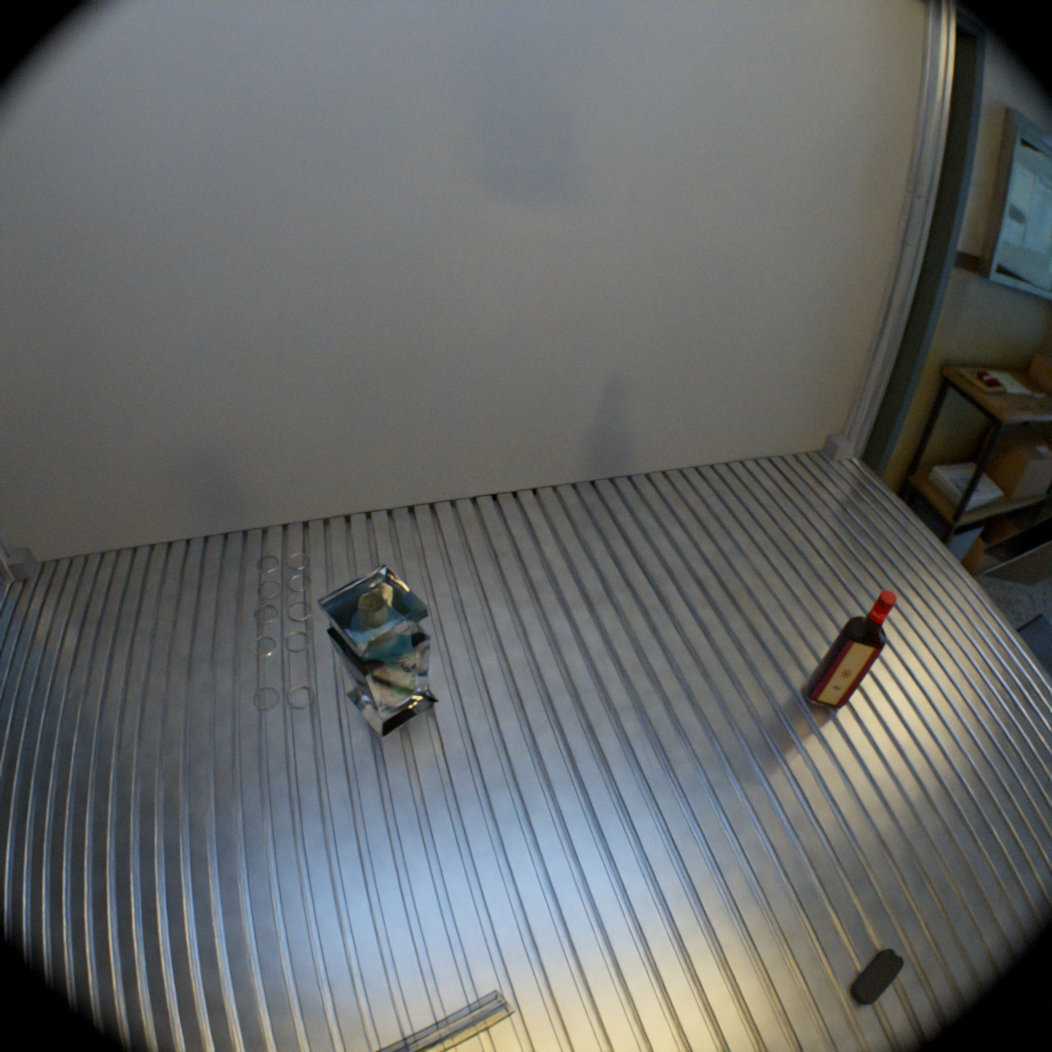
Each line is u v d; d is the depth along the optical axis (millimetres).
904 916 406
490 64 528
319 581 759
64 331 560
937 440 1880
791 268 794
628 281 751
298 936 409
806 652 691
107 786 490
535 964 419
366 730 596
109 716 559
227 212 554
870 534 876
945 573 808
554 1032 356
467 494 901
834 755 574
